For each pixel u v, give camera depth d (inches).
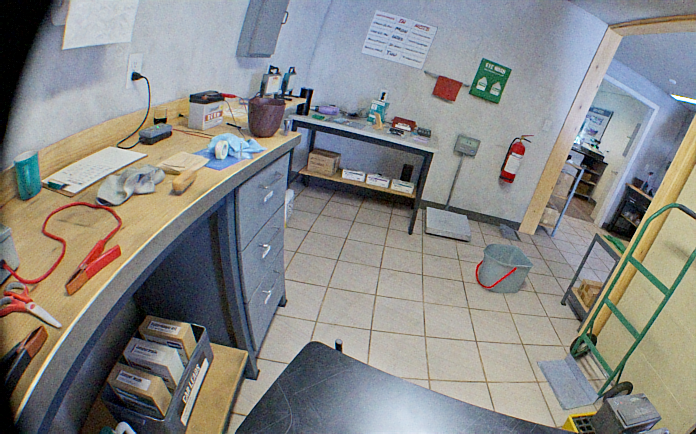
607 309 82.40
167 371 17.84
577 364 73.26
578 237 168.05
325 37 72.63
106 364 13.16
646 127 178.16
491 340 72.77
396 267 80.45
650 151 188.99
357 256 76.30
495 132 114.13
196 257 25.12
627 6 80.93
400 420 16.25
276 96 50.29
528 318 86.83
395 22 79.65
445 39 89.28
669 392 61.69
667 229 71.25
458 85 97.92
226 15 26.28
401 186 100.13
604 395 66.26
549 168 129.36
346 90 85.41
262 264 35.87
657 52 111.30
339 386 15.97
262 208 32.77
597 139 269.49
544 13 94.98
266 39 39.49
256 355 38.83
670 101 174.36
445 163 113.44
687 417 56.35
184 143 21.11
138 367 15.29
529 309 90.94
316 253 68.88
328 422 13.66
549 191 135.10
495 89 103.00
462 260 98.96
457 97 102.02
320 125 70.18
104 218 8.12
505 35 95.44
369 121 87.08
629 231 211.12
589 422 55.58
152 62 14.93
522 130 117.42
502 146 118.09
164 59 17.05
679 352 62.05
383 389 17.50
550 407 61.82
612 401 53.21
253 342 34.43
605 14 94.93
